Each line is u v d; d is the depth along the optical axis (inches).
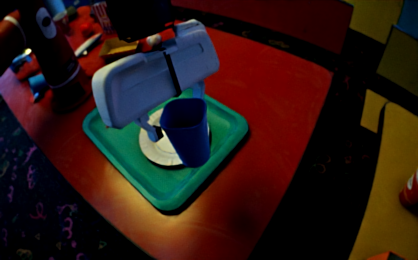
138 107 11.68
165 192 21.54
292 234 45.02
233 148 23.01
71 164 23.97
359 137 56.34
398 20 62.91
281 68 29.89
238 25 87.45
